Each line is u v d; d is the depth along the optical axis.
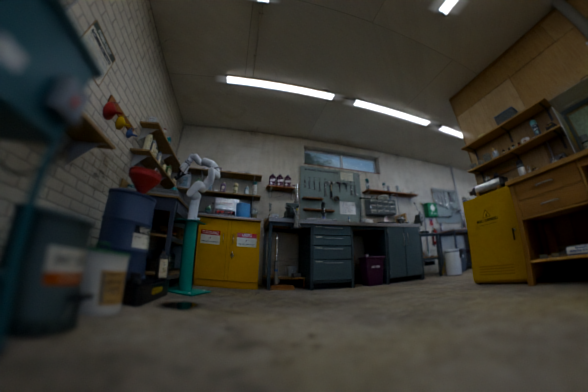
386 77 2.531
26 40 0.288
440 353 0.530
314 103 3.111
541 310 0.640
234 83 2.727
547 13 1.248
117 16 1.185
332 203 3.654
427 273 3.653
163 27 1.835
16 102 0.304
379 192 3.854
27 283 0.396
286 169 3.711
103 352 0.430
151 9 1.616
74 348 0.396
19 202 0.694
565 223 1.219
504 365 0.363
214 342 0.700
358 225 2.945
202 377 0.437
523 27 1.466
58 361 0.317
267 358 0.604
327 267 2.673
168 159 2.795
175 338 0.672
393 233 3.046
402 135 3.764
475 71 2.175
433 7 1.564
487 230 1.684
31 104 0.346
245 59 2.356
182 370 0.453
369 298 1.777
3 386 0.187
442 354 0.520
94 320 0.633
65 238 0.526
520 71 1.642
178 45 2.081
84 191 1.235
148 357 0.480
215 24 1.888
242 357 0.597
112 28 1.180
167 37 1.960
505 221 1.510
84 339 0.464
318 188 3.688
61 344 0.390
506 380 0.305
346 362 0.569
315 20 1.876
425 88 2.617
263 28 1.971
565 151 1.255
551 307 0.635
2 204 0.600
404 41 1.995
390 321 0.995
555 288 0.895
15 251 0.327
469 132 2.397
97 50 1.095
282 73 2.577
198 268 2.341
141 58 1.727
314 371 0.519
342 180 3.857
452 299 1.288
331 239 2.818
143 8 1.483
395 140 3.941
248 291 2.231
